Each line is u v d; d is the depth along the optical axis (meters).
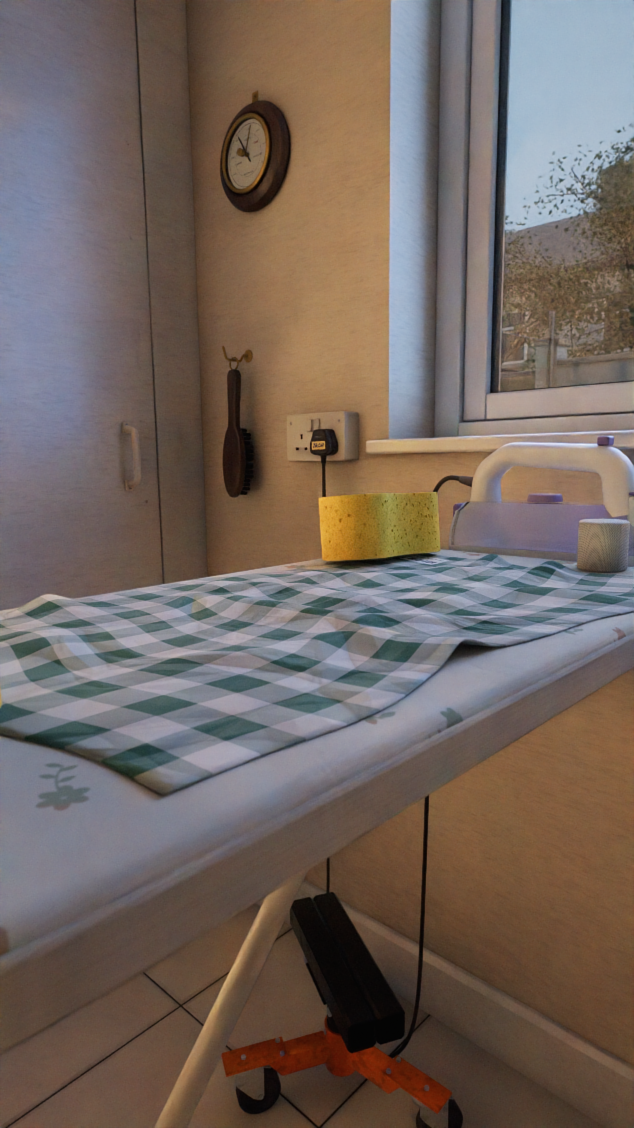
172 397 1.483
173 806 0.225
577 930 1.070
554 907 1.092
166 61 1.395
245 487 1.426
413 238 1.195
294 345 1.326
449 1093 1.014
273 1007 1.299
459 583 0.610
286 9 1.239
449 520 1.137
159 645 0.418
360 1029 1.000
